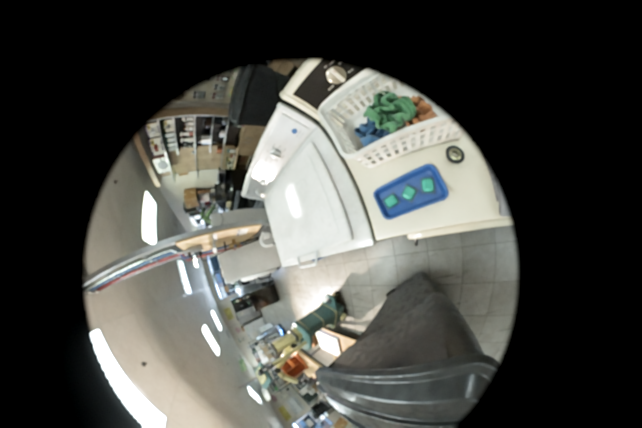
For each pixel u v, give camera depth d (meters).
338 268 1.576
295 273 2.515
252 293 3.287
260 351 8.338
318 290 2.077
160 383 0.436
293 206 0.544
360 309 1.464
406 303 0.510
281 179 0.540
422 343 0.188
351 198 0.332
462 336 0.095
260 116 0.440
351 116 0.150
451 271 0.515
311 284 2.187
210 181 2.127
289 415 3.645
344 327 1.814
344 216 0.364
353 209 0.344
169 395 0.435
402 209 0.222
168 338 1.061
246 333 7.881
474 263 0.322
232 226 0.700
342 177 0.319
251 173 0.516
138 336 0.481
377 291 1.199
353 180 0.320
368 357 0.319
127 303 0.461
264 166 0.478
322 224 0.447
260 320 7.908
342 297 1.673
